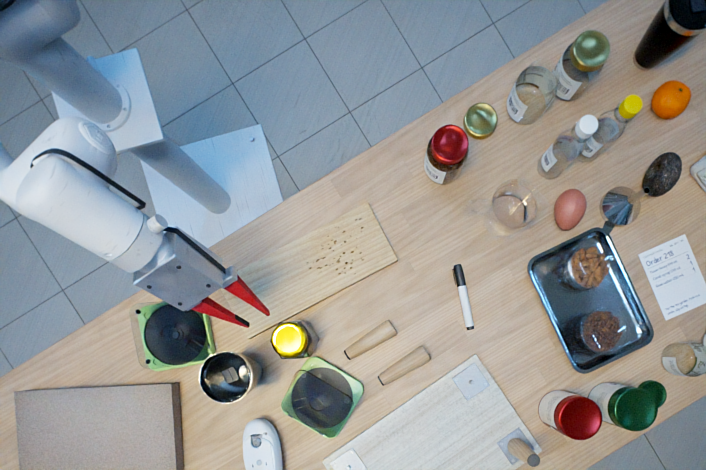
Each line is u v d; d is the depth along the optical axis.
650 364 0.917
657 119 0.904
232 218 1.730
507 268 0.906
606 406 0.836
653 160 0.906
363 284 0.902
